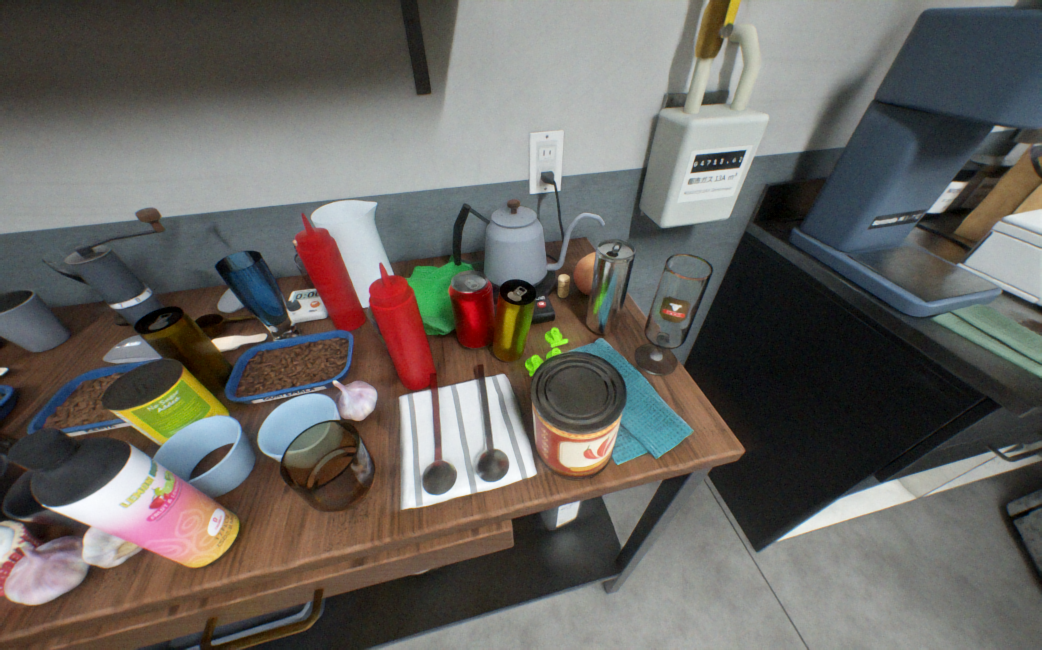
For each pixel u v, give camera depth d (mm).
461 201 743
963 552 1132
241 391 515
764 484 1058
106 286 551
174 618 396
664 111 685
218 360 511
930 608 1031
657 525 654
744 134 654
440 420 471
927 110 594
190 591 353
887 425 711
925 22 578
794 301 865
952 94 561
